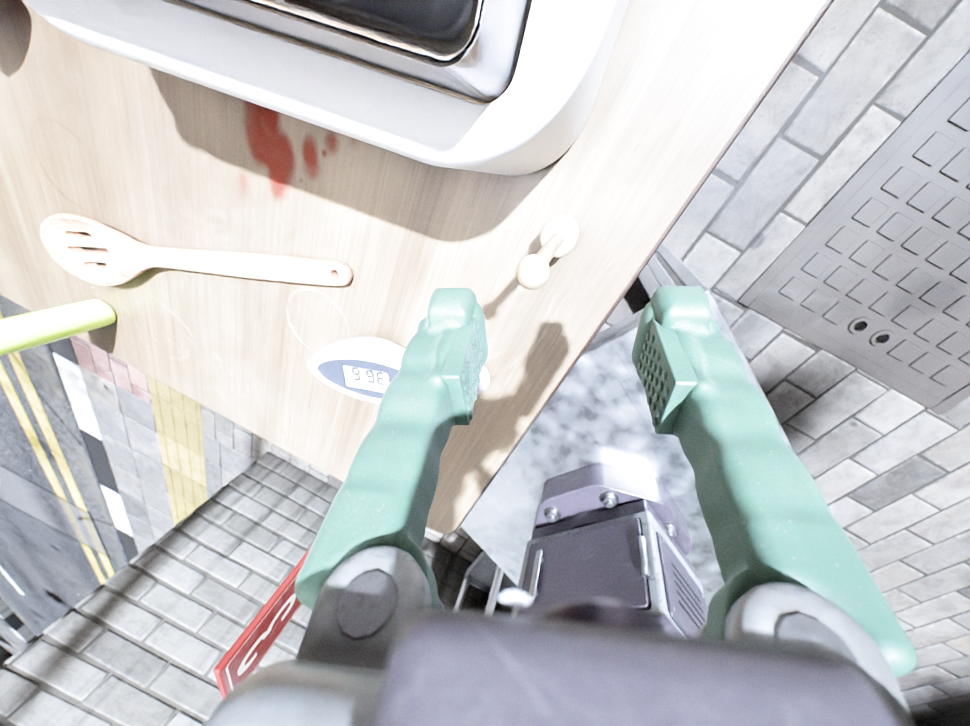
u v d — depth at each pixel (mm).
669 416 95
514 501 606
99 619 1088
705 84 165
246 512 1475
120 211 290
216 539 1363
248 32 126
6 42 244
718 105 167
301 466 1707
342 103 129
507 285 236
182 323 336
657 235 200
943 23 595
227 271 276
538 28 106
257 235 267
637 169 187
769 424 78
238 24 129
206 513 1411
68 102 254
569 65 109
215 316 320
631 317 448
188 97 230
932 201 700
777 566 57
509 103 117
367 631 51
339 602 54
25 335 297
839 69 648
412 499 73
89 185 285
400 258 247
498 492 605
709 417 81
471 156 130
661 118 175
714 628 58
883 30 613
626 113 177
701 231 827
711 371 92
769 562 58
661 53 164
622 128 181
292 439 381
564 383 469
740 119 168
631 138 182
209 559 1307
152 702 1011
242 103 223
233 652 177
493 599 1046
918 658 1293
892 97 649
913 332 816
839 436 973
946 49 606
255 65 131
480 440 311
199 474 2004
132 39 138
